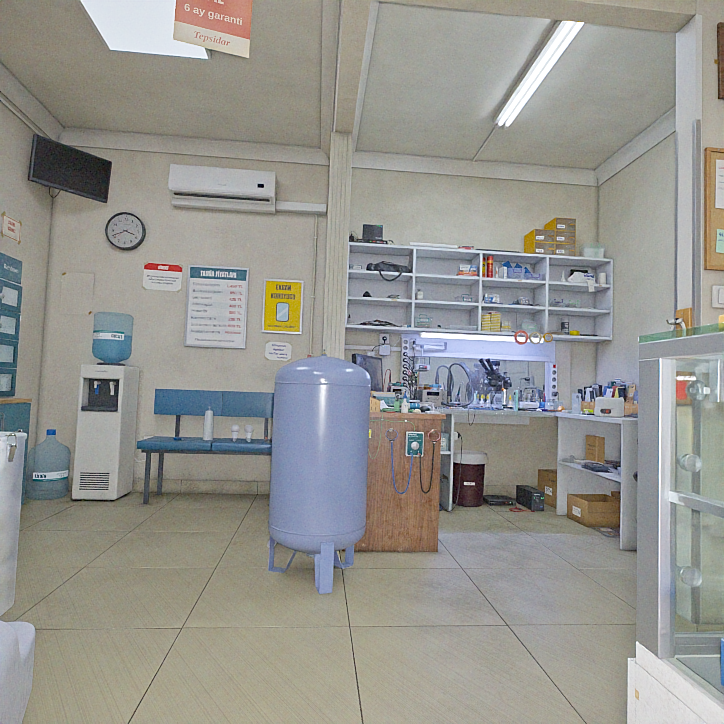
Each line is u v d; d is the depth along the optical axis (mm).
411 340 4213
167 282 4061
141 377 4007
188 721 1297
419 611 1995
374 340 4200
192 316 4061
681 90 1915
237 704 1373
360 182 4253
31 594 2022
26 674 1258
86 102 3594
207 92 3417
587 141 3889
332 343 2743
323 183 4223
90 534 2836
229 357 4080
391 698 1424
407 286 4242
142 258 4052
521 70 3066
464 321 4275
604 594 2234
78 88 3424
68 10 2702
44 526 2953
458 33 2770
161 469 3887
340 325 2752
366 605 2031
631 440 2922
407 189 4289
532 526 3349
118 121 3841
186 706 1357
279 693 1429
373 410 2763
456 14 2631
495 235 4344
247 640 1719
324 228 4205
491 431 4257
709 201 1810
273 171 4187
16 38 2941
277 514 2206
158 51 2954
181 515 3309
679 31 1939
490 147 4038
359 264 4212
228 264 4115
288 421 2197
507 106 3381
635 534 2896
